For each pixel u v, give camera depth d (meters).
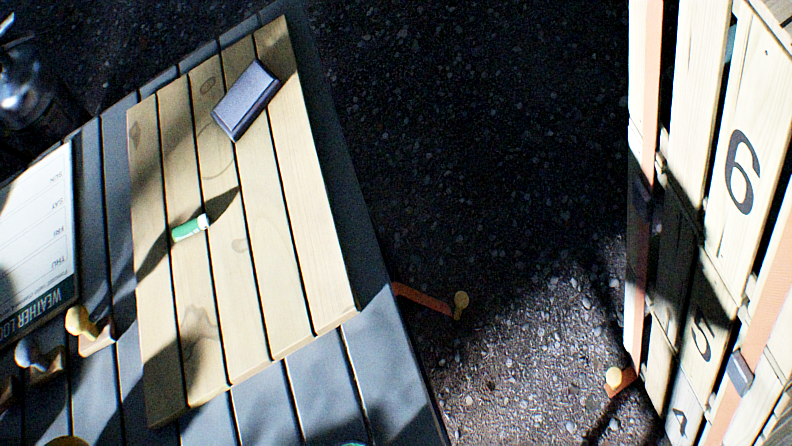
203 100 0.891
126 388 0.713
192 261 0.766
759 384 0.714
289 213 0.793
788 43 0.459
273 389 0.686
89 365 0.735
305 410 0.669
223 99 0.865
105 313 0.768
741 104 0.550
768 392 0.696
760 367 0.695
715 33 0.552
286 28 0.927
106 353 0.740
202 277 0.752
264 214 0.781
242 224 0.779
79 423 0.700
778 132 0.507
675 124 0.703
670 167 0.760
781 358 0.636
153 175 0.842
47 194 0.874
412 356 0.679
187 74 0.924
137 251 0.787
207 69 0.919
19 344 0.697
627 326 1.253
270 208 0.783
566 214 1.530
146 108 0.905
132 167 0.856
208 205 0.802
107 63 2.090
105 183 0.872
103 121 0.931
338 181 0.803
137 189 0.836
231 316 0.721
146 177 0.843
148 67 2.046
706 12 0.555
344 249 0.756
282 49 0.909
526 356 1.388
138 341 0.741
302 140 0.825
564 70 1.737
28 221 0.856
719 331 0.783
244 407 0.681
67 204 0.858
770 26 0.474
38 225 0.849
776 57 0.475
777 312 0.608
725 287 0.722
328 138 0.838
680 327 0.983
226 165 0.828
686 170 0.717
